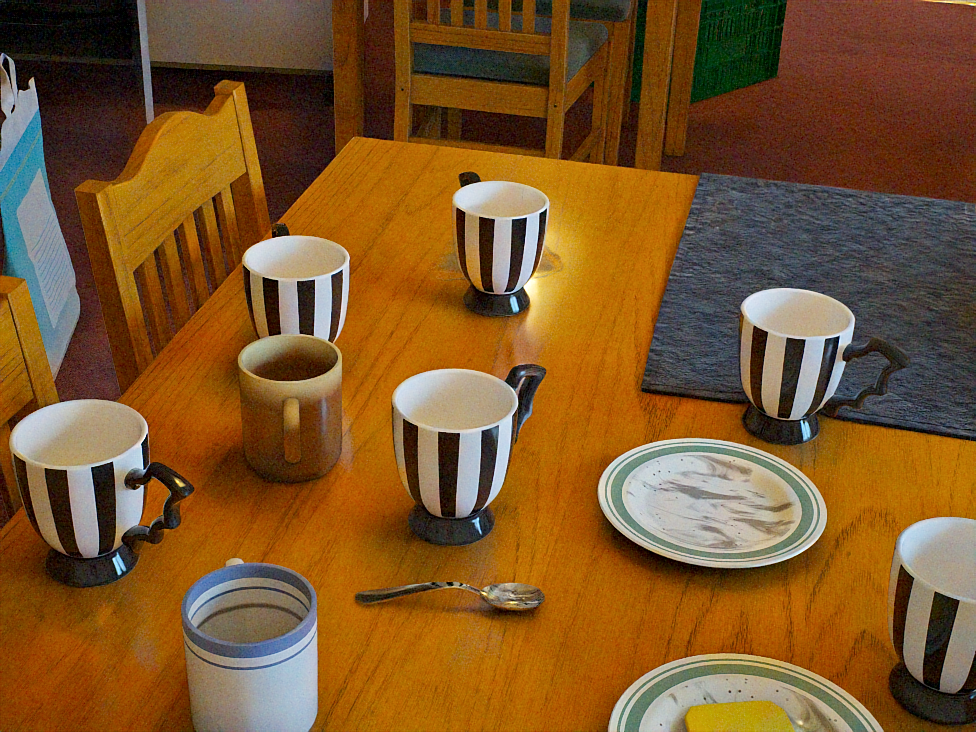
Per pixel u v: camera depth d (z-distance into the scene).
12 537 1.122
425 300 1.493
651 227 1.671
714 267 1.575
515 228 1.408
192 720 0.935
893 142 4.088
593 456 1.249
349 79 3.302
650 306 1.498
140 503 1.060
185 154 1.618
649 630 1.052
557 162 1.836
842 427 1.304
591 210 1.708
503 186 1.481
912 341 1.442
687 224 1.672
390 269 1.553
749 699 0.978
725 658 1.000
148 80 3.637
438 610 1.063
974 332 1.464
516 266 1.432
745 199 1.742
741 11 4.328
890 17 5.185
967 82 4.575
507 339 1.426
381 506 1.174
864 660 1.031
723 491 1.196
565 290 1.524
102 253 1.475
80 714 0.958
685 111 3.870
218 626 0.955
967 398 1.349
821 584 1.105
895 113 4.300
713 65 4.332
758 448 1.269
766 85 4.486
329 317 1.305
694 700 0.973
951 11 5.277
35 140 2.809
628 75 4.030
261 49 4.042
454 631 1.043
